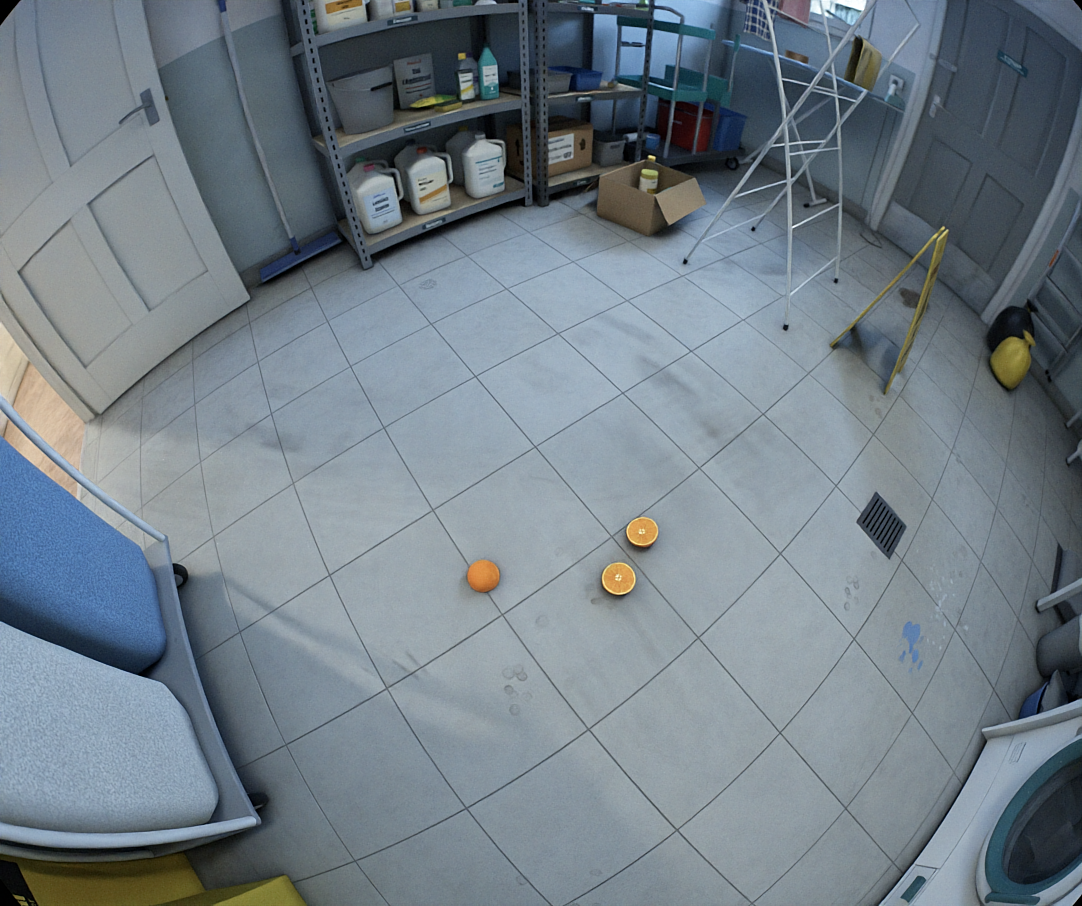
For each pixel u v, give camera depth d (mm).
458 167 1678
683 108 2001
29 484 354
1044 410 1208
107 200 750
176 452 1088
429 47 1236
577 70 1517
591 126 1699
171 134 785
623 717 744
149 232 977
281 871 493
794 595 863
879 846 480
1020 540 860
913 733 629
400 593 884
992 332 1369
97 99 444
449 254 1583
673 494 1012
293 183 1376
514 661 810
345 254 1640
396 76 1242
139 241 964
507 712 753
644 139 2044
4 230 396
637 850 584
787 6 699
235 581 875
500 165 1591
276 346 1329
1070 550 743
